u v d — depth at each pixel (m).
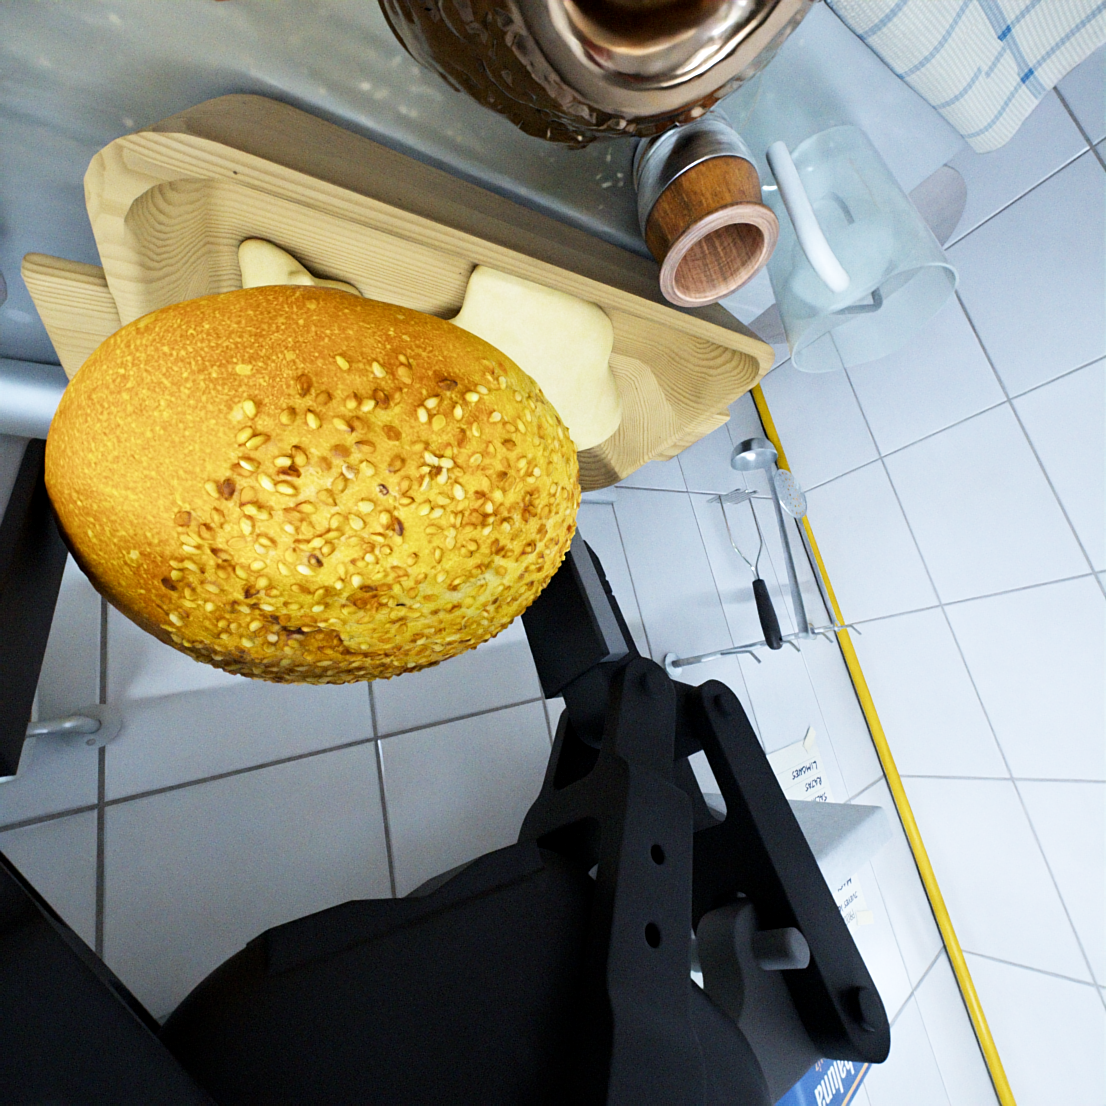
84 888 0.345
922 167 0.409
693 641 0.780
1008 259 0.795
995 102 0.351
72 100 0.257
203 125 0.213
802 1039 0.074
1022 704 0.798
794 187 0.314
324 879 0.422
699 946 0.083
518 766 0.552
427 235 0.260
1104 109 0.706
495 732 0.549
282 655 0.068
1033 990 0.798
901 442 0.925
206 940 0.370
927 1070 0.765
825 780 0.853
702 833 0.093
